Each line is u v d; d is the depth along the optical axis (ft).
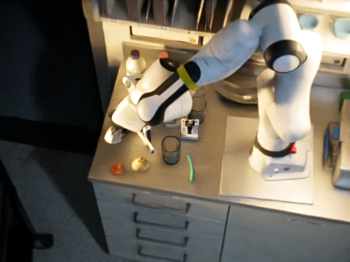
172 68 5.868
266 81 6.164
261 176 6.985
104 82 8.577
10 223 9.871
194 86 5.442
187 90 5.488
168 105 5.601
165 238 8.242
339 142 6.904
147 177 7.013
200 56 5.393
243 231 7.581
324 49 5.923
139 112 5.745
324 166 7.109
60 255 9.592
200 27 6.059
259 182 6.944
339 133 6.857
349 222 6.759
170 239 8.239
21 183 10.254
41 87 11.307
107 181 7.004
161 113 5.647
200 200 7.069
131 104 6.250
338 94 7.655
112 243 8.769
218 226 7.592
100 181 7.038
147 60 7.916
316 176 7.038
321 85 7.710
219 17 6.131
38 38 11.930
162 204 7.350
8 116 10.956
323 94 7.653
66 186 10.231
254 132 7.298
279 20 5.140
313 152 7.160
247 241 7.820
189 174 7.038
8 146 10.632
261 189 6.897
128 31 7.595
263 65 7.588
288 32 5.078
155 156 7.161
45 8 12.348
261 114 6.391
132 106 6.246
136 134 7.319
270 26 5.144
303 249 7.710
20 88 11.291
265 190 6.891
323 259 7.861
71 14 12.268
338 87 7.682
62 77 11.433
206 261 8.688
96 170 7.056
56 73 11.482
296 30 5.133
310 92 7.667
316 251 7.688
